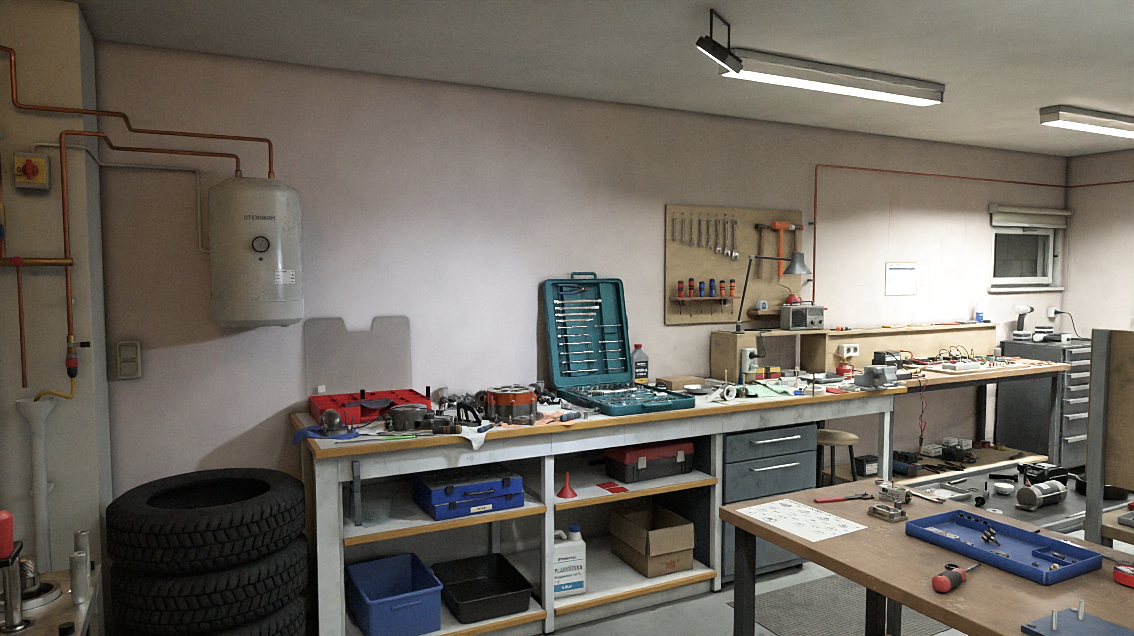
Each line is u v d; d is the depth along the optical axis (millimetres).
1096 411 1801
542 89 3597
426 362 3493
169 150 2787
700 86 3539
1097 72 3289
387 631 2795
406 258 3421
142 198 2923
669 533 3415
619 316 3881
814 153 4551
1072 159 5744
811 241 4581
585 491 3232
